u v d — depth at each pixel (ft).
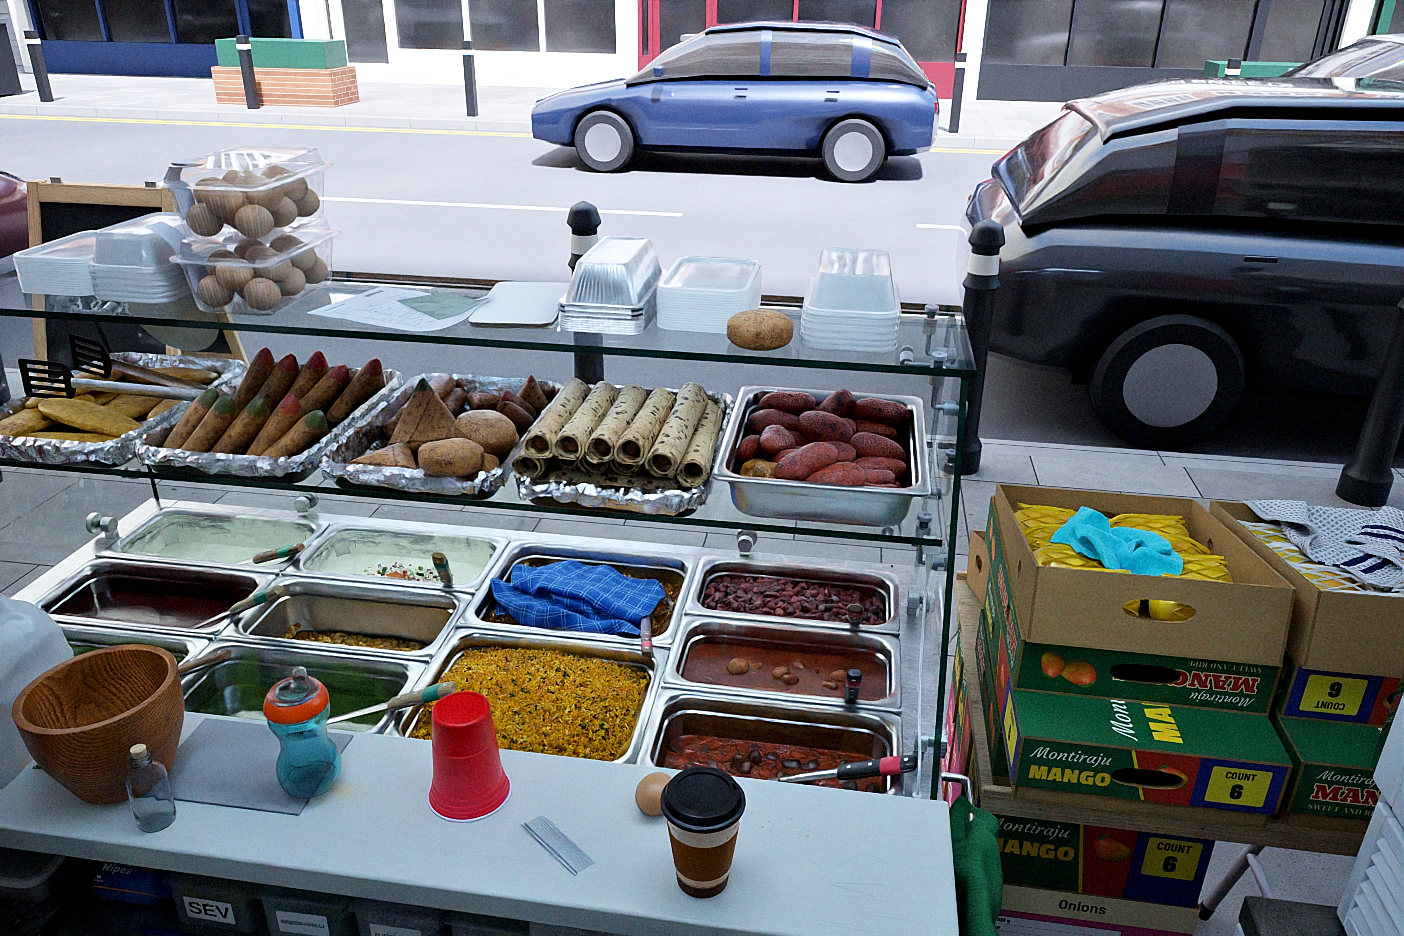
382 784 3.933
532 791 3.910
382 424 4.931
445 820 3.770
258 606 5.215
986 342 12.784
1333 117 13.775
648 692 4.616
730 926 3.369
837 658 5.055
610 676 4.775
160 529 6.058
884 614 5.432
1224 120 13.908
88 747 3.589
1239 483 13.297
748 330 4.108
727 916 3.402
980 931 3.726
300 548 5.606
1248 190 14.007
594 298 4.318
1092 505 5.396
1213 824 4.662
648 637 4.873
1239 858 6.826
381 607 5.390
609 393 4.615
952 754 6.374
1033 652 4.323
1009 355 15.122
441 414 4.783
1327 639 4.092
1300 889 7.337
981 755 5.051
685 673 4.925
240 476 4.515
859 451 4.609
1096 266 14.268
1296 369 14.292
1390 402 12.289
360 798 3.865
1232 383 14.432
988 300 12.535
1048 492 5.414
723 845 3.346
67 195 13.184
